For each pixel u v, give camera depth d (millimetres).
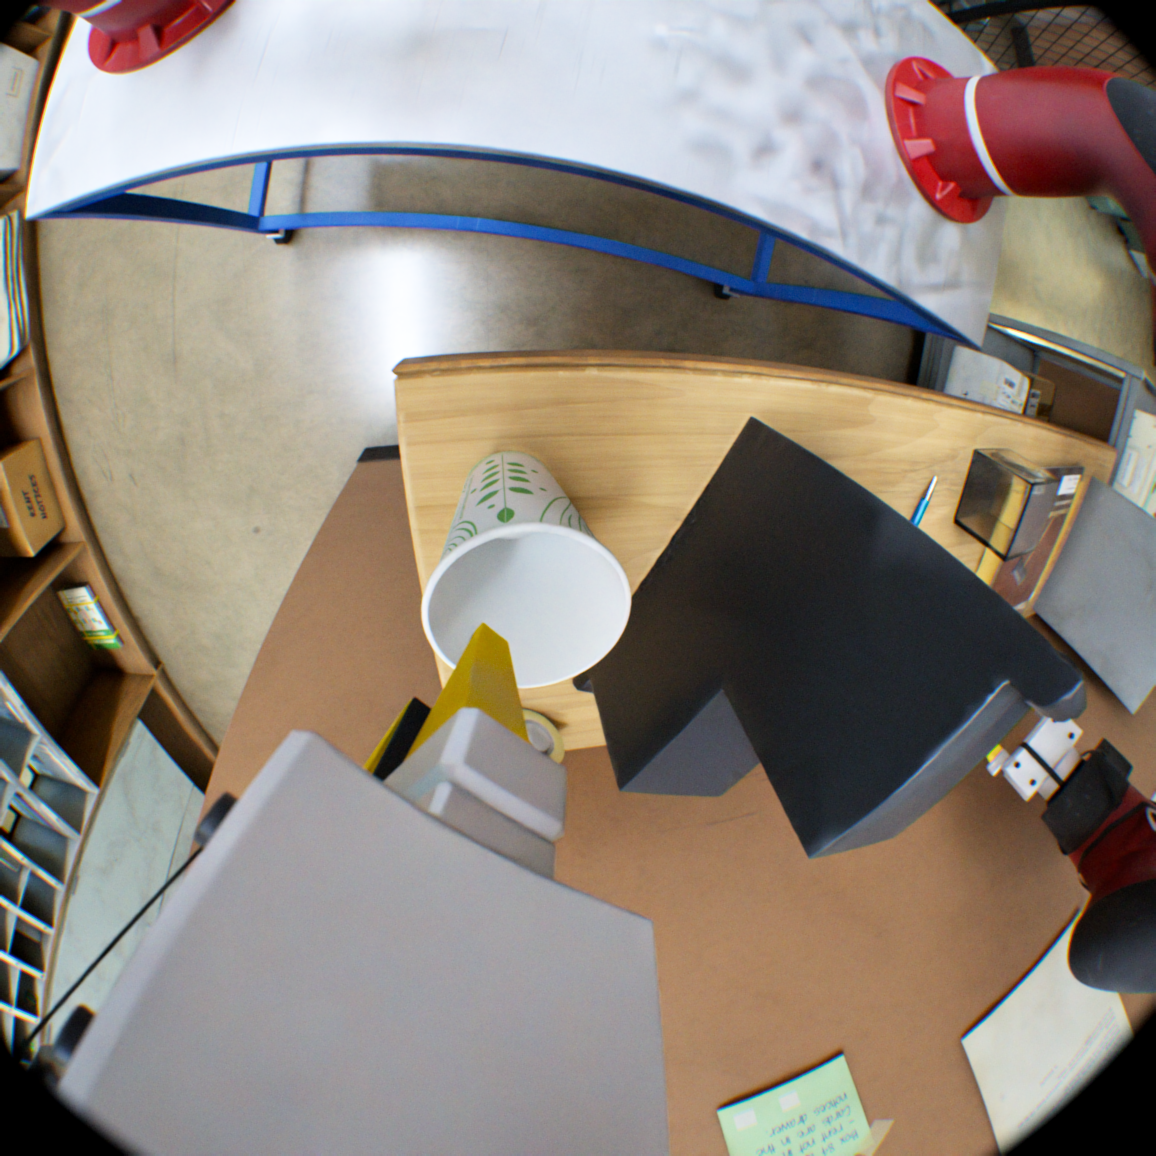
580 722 387
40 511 772
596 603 205
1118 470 492
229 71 157
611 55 216
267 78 174
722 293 995
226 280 807
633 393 247
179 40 112
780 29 196
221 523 1126
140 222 637
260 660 480
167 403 915
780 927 245
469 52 202
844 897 255
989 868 229
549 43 206
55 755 663
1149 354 1369
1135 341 1285
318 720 417
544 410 245
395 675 484
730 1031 176
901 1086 88
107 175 165
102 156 151
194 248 735
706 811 350
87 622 1055
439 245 893
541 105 237
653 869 305
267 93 183
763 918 255
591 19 195
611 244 782
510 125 244
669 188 290
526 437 251
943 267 333
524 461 236
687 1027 184
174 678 1386
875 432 285
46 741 633
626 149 264
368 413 1069
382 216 680
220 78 158
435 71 208
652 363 238
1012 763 240
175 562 1151
